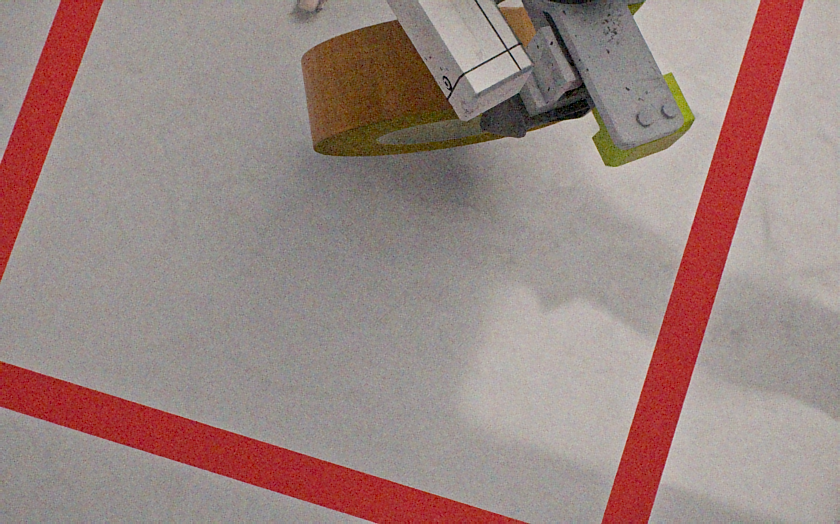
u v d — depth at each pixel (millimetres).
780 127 724
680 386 705
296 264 719
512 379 707
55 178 729
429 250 719
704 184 720
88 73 738
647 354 708
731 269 713
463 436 704
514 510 697
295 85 734
